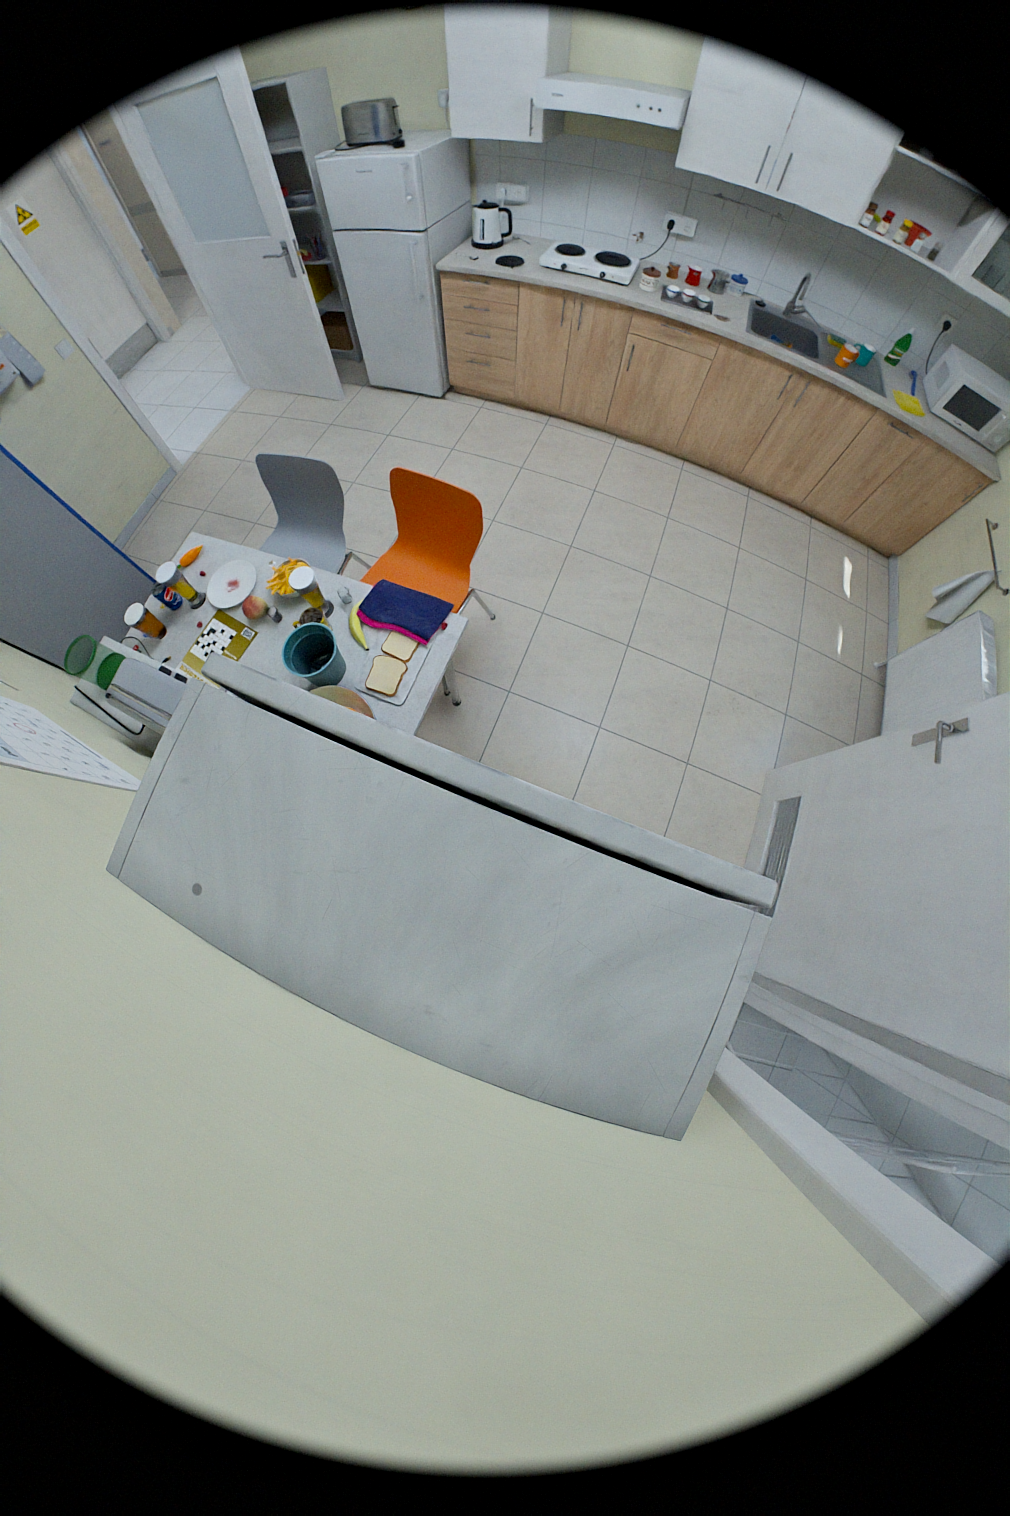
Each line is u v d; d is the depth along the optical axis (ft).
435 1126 0.466
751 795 6.335
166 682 2.037
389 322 6.745
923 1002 2.433
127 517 7.538
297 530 5.800
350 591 4.557
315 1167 0.325
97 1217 0.173
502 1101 0.581
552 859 0.705
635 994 0.650
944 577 5.659
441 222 5.107
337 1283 0.211
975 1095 1.741
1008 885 2.108
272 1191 0.275
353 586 4.571
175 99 2.721
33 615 3.688
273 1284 0.191
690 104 2.727
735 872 0.695
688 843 6.198
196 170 3.835
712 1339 0.211
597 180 4.543
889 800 3.645
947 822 2.852
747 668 6.817
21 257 3.188
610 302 5.379
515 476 7.788
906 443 5.077
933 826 2.993
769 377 5.410
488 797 0.737
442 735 6.642
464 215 5.449
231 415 8.577
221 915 0.688
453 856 0.709
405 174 4.051
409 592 4.487
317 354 7.329
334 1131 0.388
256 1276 0.191
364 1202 0.305
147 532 7.805
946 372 4.280
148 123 3.016
